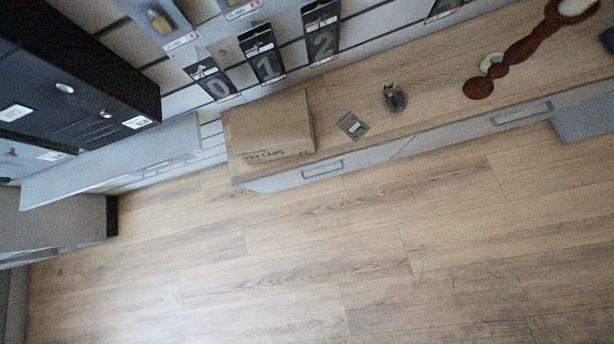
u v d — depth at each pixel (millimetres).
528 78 523
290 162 646
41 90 368
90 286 1327
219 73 505
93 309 1288
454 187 915
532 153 866
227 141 720
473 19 584
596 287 745
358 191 1015
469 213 883
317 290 980
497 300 808
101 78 406
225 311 1074
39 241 974
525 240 820
